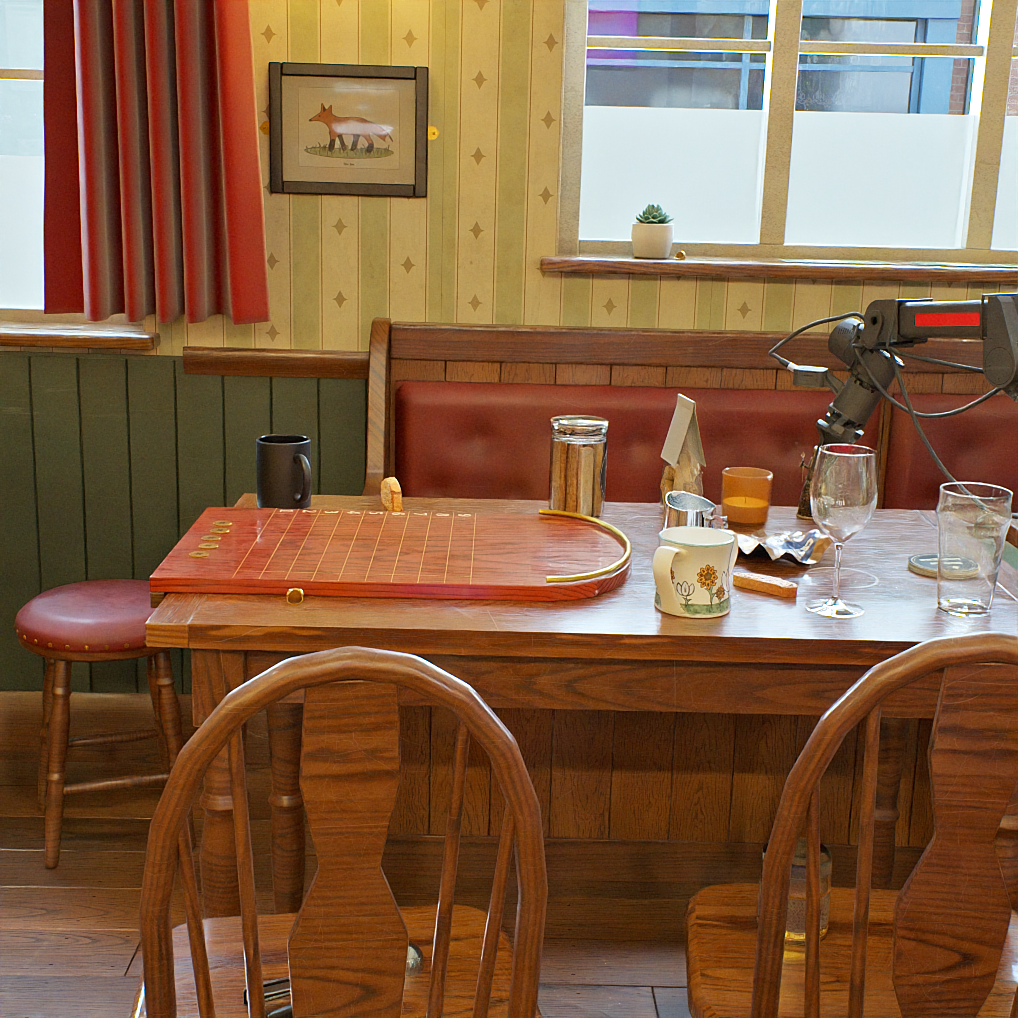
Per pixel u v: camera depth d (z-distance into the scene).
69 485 2.964
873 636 1.687
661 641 1.674
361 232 2.848
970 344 2.819
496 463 2.846
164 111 2.619
